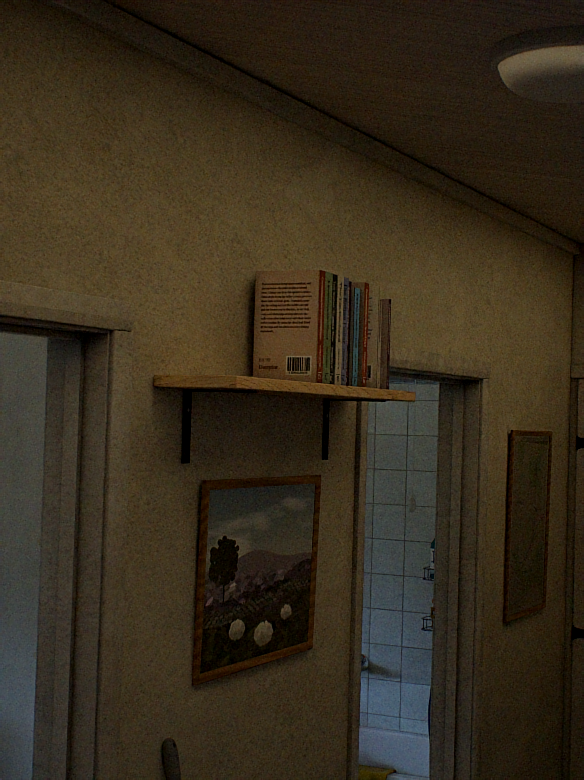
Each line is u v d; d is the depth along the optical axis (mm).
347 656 3166
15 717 3379
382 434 5912
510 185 3785
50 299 2100
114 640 2272
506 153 3348
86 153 2204
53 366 2313
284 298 2664
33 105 2078
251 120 2707
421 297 3561
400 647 5835
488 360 4066
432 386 5815
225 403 2628
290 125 2862
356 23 2300
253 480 2690
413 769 5707
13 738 3379
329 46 2445
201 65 2477
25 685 3369
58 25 2133
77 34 2178
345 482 3142
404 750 5732
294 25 2322
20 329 2131
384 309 2956
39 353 3389
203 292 2547
